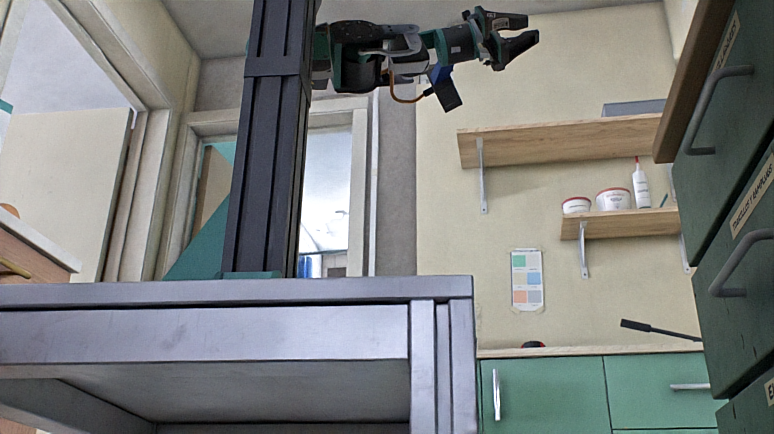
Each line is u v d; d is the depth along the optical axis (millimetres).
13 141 2983
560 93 2848
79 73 3431
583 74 2869
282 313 440
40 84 3513
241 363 430
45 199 2835
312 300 441
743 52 708
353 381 633
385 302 441
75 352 440
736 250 648
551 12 3023
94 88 3539
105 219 2758
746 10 693
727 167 779
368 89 1066
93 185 2834
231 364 433
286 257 679
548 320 2461
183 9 3027
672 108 924
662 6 2949
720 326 839
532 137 2560
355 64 1029
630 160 2672
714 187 830
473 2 2974
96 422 692
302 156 772
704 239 886
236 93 3215
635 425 1860
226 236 682
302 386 653
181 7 3016
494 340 2462
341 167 4222
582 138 2563
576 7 2995
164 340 438
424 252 2647
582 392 1917
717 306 846
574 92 2840
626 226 2465
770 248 668
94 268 2670
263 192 699
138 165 2886
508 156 2681
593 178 2665
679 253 2488
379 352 424
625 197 2442
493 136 2556
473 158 2696
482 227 2652
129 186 2860
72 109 3705
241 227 695
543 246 2581
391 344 425
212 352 432
